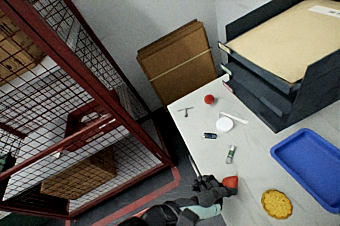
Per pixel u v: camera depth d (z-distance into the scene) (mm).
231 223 356
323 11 418
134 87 1301
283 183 367
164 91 1256
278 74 344
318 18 408
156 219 256
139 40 1071
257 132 458
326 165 355
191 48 1124
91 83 570
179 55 1131
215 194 320
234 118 510
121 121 742
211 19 1145
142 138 883
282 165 370
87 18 898
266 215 343
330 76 328
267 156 412
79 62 512
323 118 420
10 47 525
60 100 1161
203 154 474
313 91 346
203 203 304
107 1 878
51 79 1046
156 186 1214
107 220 1187
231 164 430
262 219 342
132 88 1243
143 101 1375
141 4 941
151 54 1091
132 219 239
